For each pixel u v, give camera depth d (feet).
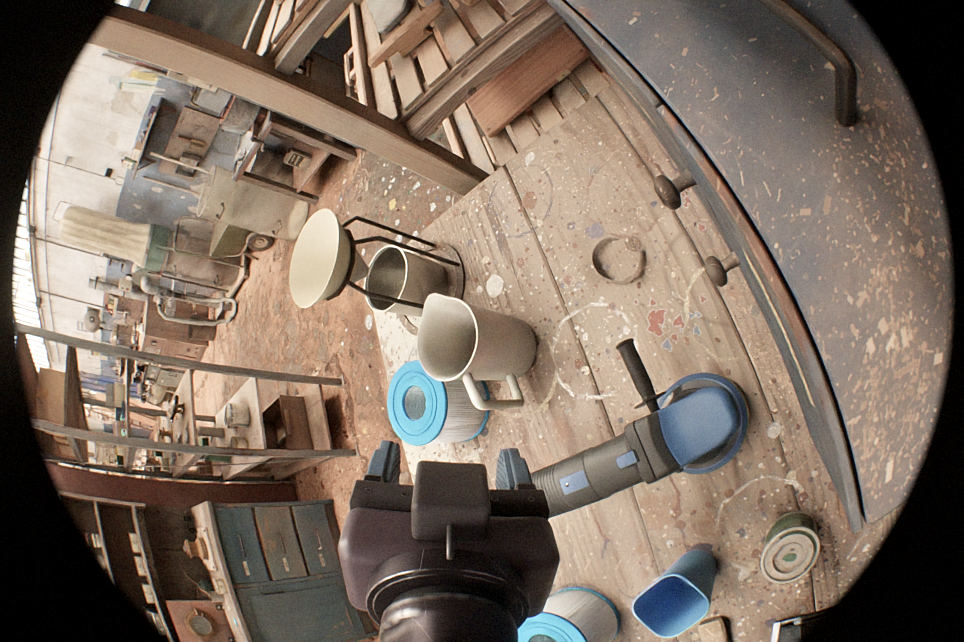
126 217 9.465
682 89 0.502
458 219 2.161
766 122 0.419
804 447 1.001
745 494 1.094
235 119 6.896
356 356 7.268
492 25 1.713
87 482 4.247
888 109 0.292
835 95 0.317
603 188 1.671
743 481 1.112
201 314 14.046
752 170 0.429
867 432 0.286
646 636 1.129
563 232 1.758
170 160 8.086
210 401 13.054
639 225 1.546
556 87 2.427
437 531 0.516
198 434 6.669
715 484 1.174
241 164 7.517
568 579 1.410
